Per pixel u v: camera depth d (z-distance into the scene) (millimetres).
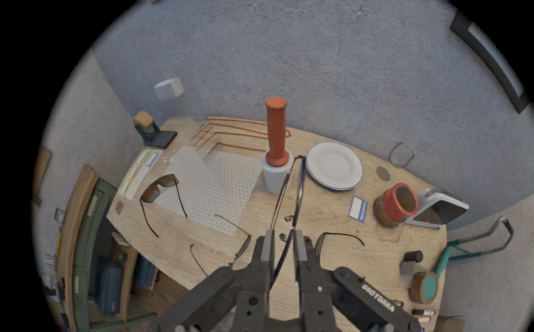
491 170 212
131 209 339
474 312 270
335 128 442
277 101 178
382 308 54
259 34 193
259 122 486
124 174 648
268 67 291
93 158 331
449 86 141
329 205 390
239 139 452
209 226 349
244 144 444
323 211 383
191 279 299
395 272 337
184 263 310
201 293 58
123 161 604
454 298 458
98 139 321
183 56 230
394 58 168
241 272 80
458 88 127
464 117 175
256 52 247
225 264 321
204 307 54
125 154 601
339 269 79
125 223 320
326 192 402
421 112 256
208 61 268
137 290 820
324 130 466
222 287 64
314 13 125
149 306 795
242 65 289
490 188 262
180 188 378
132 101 385
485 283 281
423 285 277
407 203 341
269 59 266
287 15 138
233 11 117
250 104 432
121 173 617
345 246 355
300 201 109
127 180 372
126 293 501
